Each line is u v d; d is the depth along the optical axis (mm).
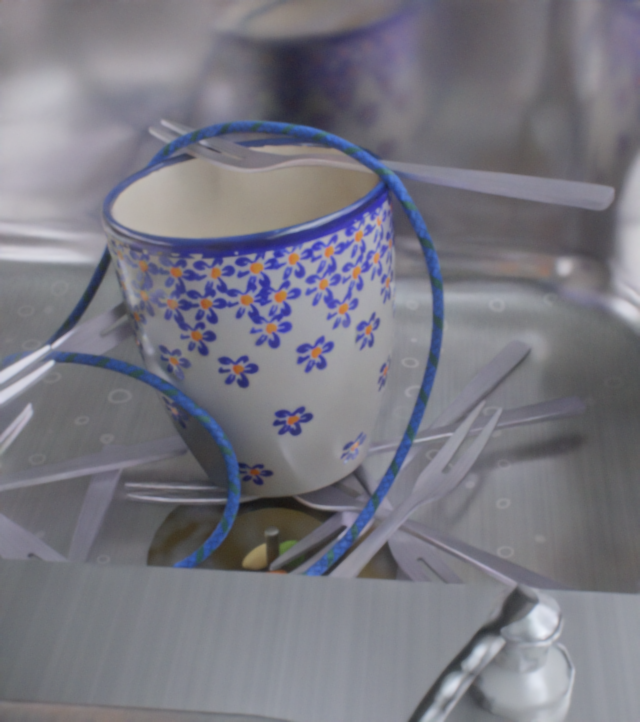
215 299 327
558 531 379
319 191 393
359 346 349
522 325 469
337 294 335
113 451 401
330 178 388
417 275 477
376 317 351
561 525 381
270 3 428
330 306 335
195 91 448
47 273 488
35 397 437
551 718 125
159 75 446
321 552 360
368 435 380
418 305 475
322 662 131
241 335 332
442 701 119
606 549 372
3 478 390
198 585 141
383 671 130
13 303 483
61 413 429
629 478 397
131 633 135
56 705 124
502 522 383
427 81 439
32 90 454
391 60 436
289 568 378
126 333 379
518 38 428
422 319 472
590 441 414
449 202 464
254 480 369
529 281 473
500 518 384
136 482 400
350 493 393
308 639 134
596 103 433
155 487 380
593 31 421
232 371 339
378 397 372
